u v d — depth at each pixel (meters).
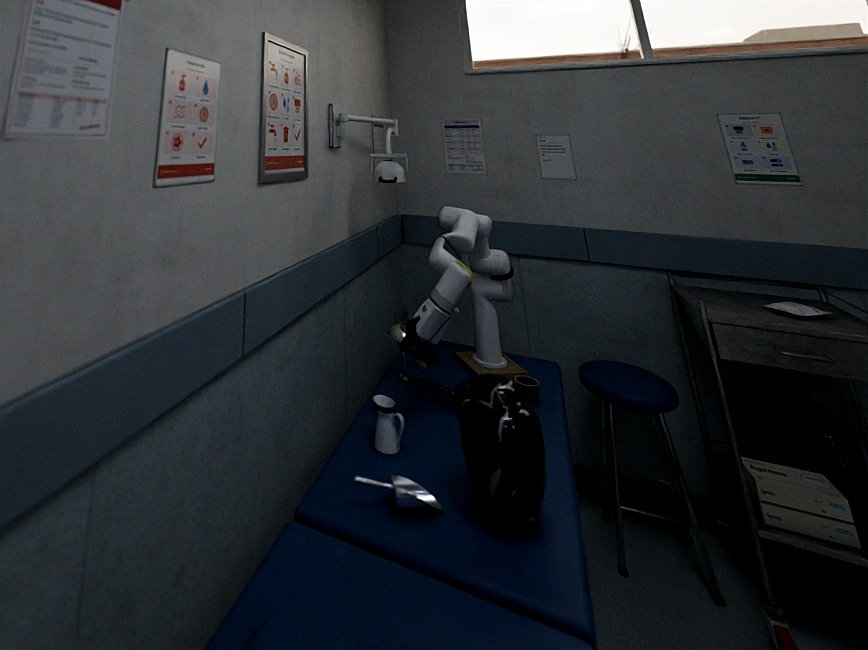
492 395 1.117
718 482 1.762
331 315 1.681
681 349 1.972
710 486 1.829
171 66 1.078
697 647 1.375
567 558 0.970
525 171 2.414
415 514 1.082
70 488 0.738
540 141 2.417
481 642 0.803
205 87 1.183
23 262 0.718
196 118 1.134
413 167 2.671
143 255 0.934
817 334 1.485
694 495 1.841
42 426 0.690
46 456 0.690
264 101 1.429
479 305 1.854
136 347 0.863
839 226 1.867
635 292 2.089
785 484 1.452
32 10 0.786
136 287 0.908
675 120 2.195
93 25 0.896
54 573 0.699
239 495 1.100
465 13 2.842
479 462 1.070
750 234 1.975
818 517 1.404
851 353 1.448
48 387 0.710
